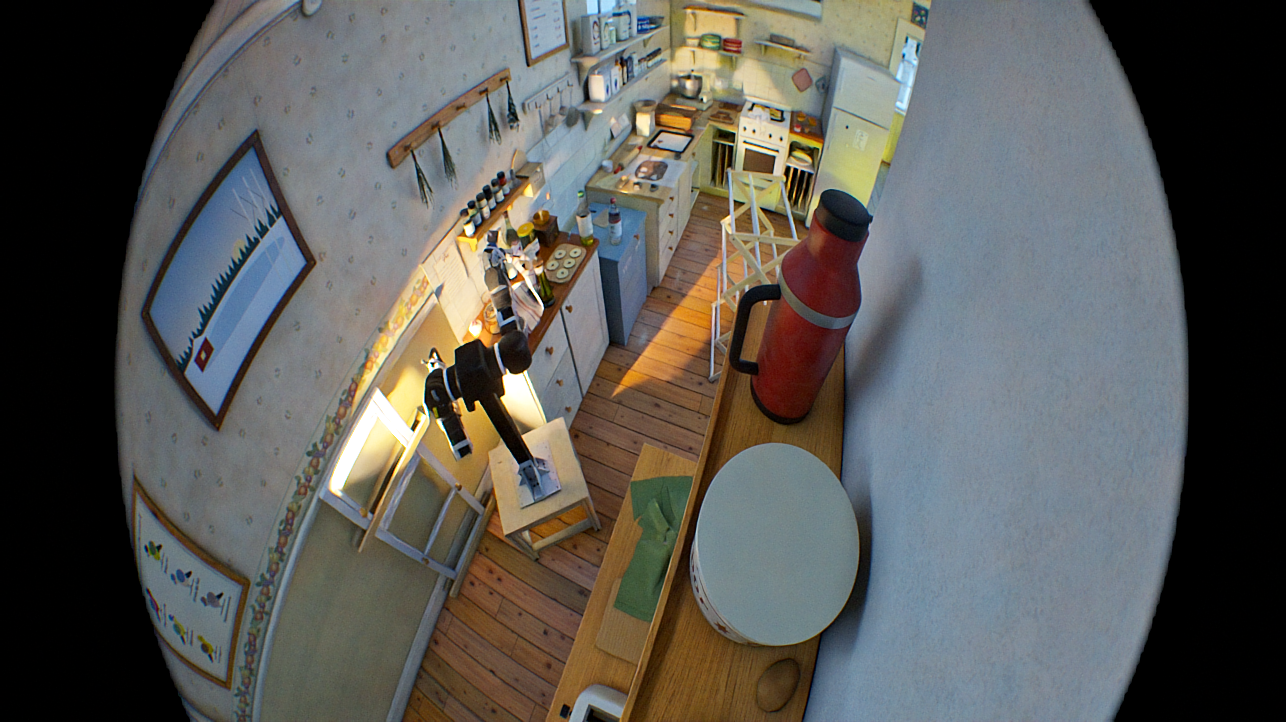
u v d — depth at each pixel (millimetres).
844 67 2165
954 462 202
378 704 1153
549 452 1712
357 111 719
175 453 254
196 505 331
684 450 2243
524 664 1595
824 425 493
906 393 311
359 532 1073
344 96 646
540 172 1689
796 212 3415
